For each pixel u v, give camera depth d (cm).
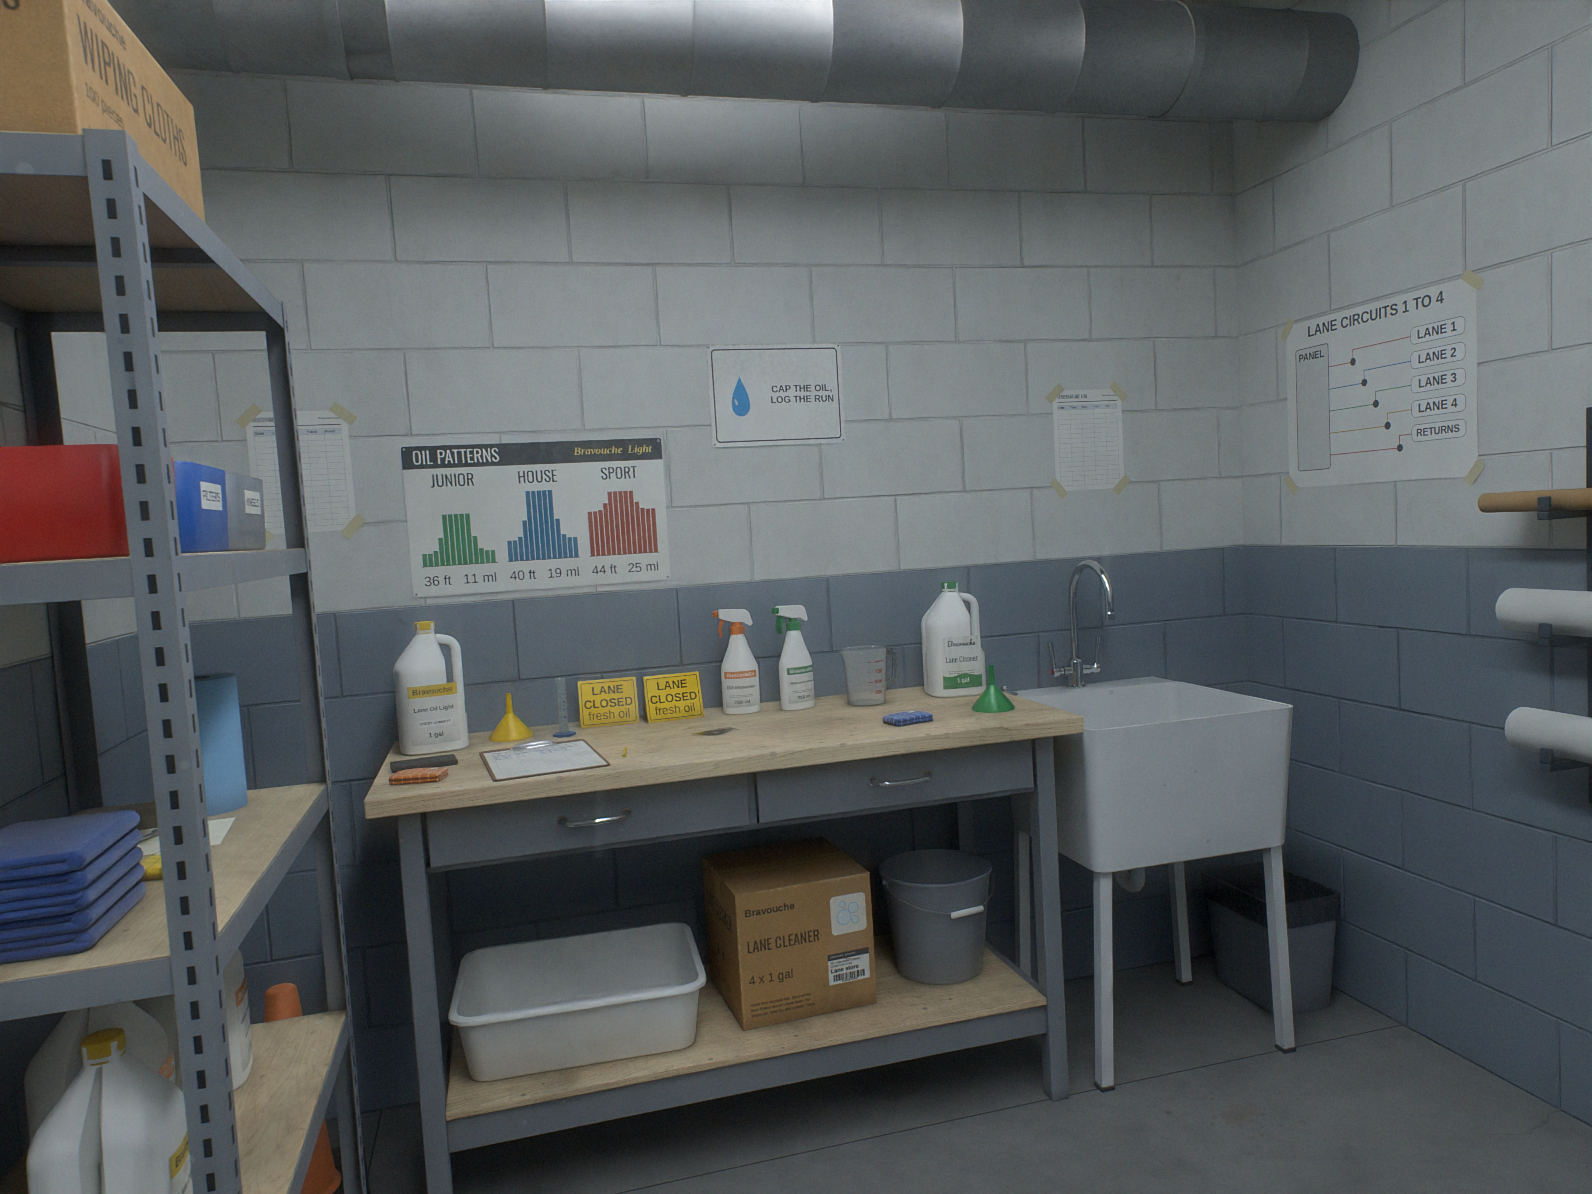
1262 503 313.8
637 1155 240.2
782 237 280.9
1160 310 311.3
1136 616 314.7
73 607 186.2
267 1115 164.9
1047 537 305.7
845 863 257.2
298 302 251.6
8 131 108.5
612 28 222.3
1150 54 254.2
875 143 286.1
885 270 288.8
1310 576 297.5
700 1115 254.7
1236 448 320.5
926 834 300.8
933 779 239.1
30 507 114.3
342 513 256.3
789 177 280.5
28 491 114.2
